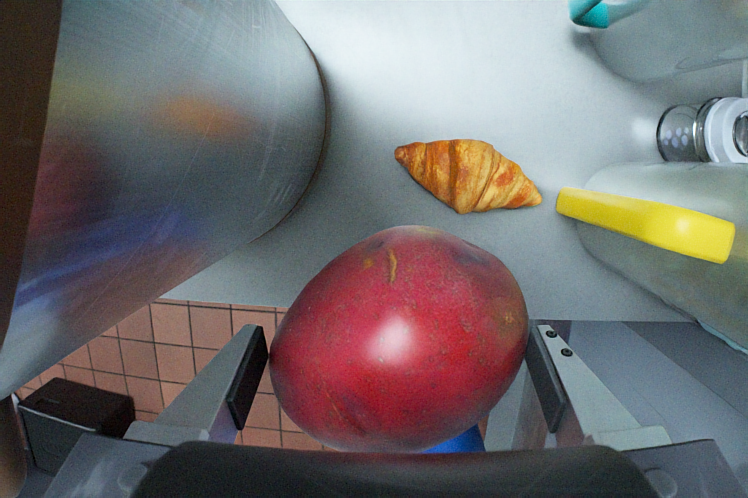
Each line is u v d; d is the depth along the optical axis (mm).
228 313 1374
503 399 1413
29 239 62
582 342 978
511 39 339
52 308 79
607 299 390
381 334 104
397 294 107
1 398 89
